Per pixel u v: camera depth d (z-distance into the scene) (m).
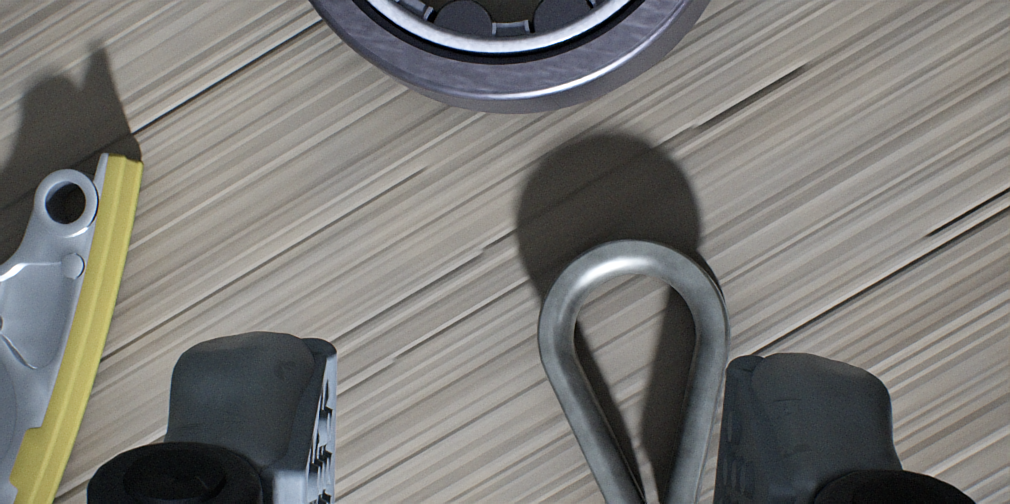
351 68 0.359
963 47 0.346
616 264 0.343
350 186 0.358
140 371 0.361
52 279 0.358
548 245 0.353
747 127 0.350
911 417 0.343
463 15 0.342
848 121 0.347
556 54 0.335
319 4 0.341
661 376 0.349
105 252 0.353
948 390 0.343
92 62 0.366
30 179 0.366
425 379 0.354
